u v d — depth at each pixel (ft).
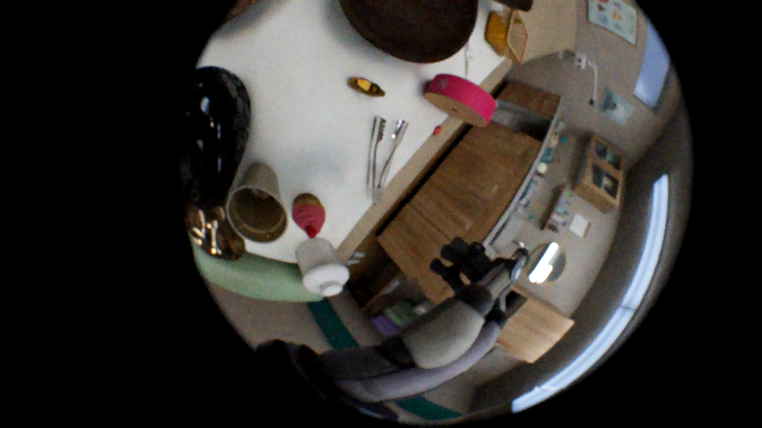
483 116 0.816
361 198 1.027
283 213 0.435
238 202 0.264
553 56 3.711
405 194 5.135
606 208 3.396
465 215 4.137
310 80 0.478
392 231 4.508
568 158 5.349
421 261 3.801
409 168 1.262
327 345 1.533
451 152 5.283
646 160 2.035
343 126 0.719
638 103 1.682
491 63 1.365
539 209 4.979
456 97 0.750
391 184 1.195
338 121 0.685
